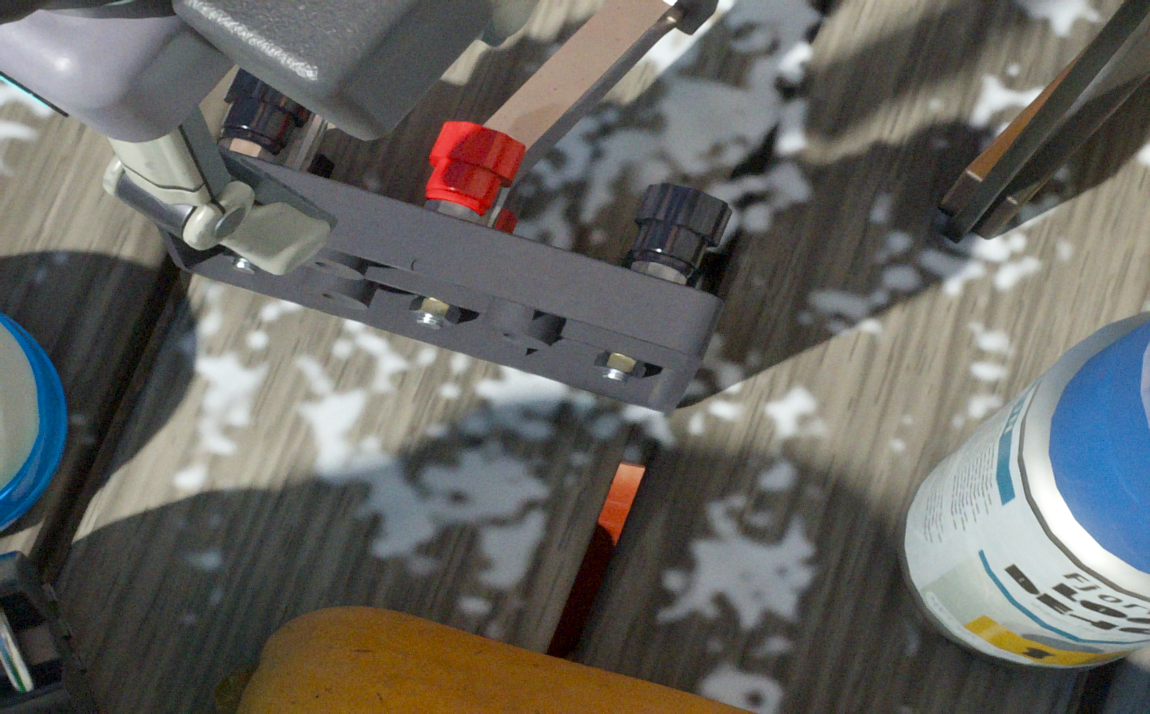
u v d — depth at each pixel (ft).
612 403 1.614
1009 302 1.651
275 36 0.880
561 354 1.613
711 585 1.585
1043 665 1.552
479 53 1.673
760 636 1.580
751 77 1.680
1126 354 1.182
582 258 1.415
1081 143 1.604
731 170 1.670
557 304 1.408
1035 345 1.644
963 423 1.627
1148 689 1.588
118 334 1.606
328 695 1.403
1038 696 1.582
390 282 1.512
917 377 1.633
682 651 1.574
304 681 1.411
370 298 1.554
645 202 1.436
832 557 1.597
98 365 1.598
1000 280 1.653
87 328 1.605
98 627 1.554
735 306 1.638
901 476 1.614
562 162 1.656
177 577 1.565
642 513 1.598
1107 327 1.303
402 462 1.595
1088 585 1.301
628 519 1.604
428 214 1.416
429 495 1.590
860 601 1.590
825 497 1.607
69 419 1.588
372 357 1.612
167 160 1.083
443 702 1.404
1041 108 1.405
